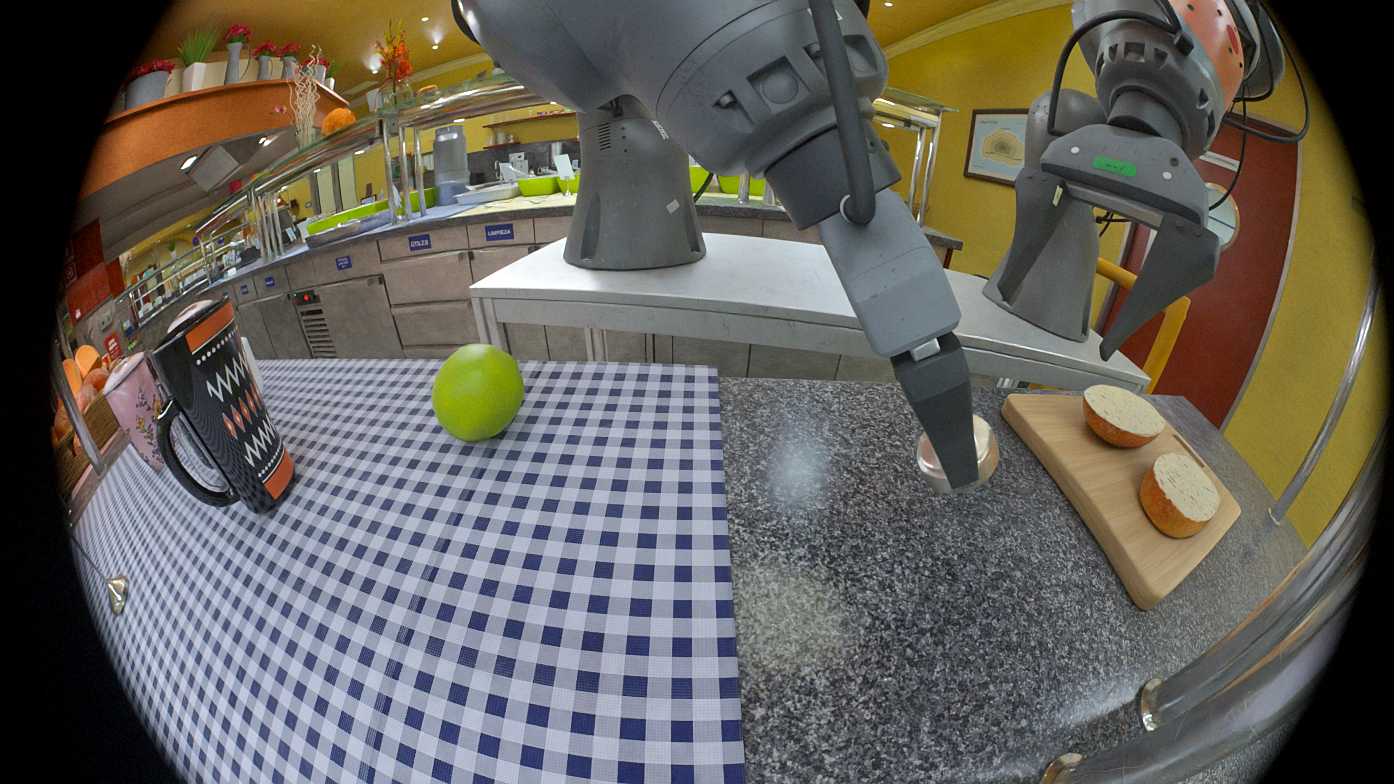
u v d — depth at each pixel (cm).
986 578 17.3
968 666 13.0
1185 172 7.0
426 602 13.8
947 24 203.7
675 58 10.0
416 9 151.2
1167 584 11.4
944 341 11.8
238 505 12.8
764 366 159.4
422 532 17.3
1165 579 11.8
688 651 14.4
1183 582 12.2
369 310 130.9
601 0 8.6
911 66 290.0
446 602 14.2
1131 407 24.4
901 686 12.7
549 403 29.0
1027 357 41.9
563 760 9.4
